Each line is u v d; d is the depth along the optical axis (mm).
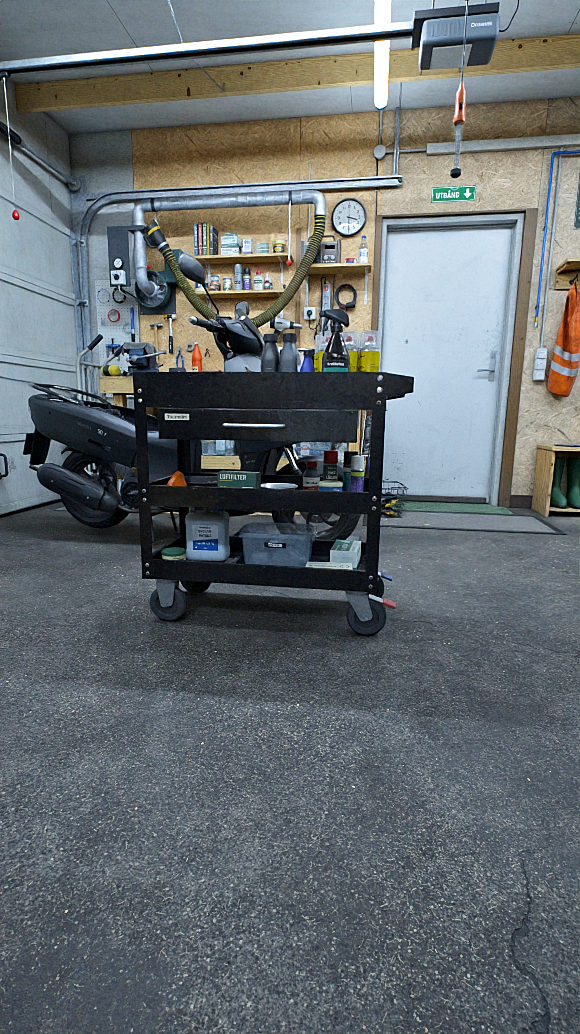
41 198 3702
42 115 3674
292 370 1695
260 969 657
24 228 3492
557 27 2832
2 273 3287
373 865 810
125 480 2733
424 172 3662
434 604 1935
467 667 1453
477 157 3594
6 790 961
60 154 3896
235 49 2548
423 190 3685
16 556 2504
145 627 1696
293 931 705
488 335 3920
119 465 2845
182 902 745
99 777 998
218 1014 607
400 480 4232
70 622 1729
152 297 4067
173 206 3665
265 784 985
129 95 3287
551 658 1514
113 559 2474
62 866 802
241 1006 615
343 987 637
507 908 742
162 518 3445
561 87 3346
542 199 3583
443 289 3907
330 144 3720
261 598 1976
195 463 2901
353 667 1445
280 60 3119
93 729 1148
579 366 3748
